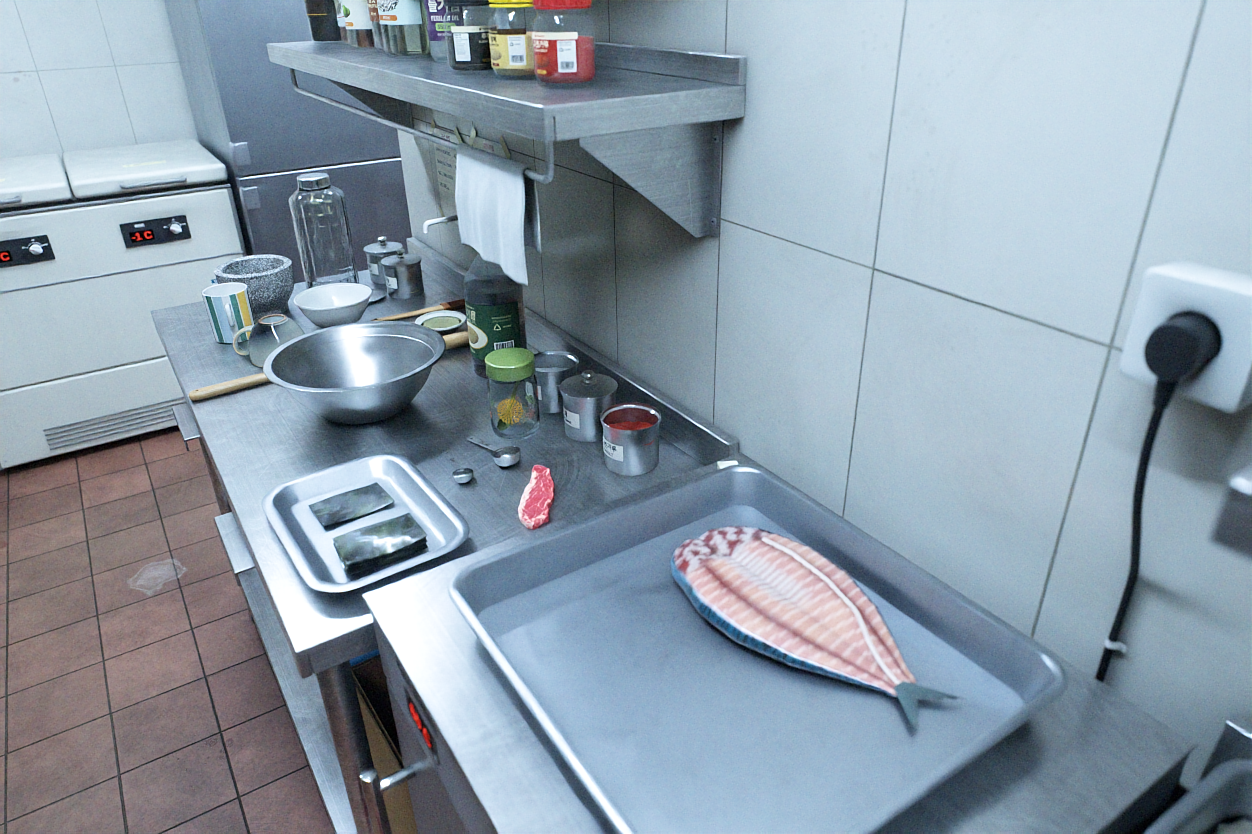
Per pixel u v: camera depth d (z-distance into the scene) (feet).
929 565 2.974
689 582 2.699
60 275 8.852
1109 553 2.376
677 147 3.259
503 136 4.910
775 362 3.385
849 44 2.657
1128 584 2.319
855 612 2.558
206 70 9.087
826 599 2.610
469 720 2.307
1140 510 2.125
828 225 2.941
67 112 10.263
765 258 3.266
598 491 3.737
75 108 10.291
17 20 9.685
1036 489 2.521
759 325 3.407
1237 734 2.121
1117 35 1.996
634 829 1.998
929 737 2.223
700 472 3.430
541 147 4.556
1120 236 2.116
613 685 2.406
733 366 3.630
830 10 2.683
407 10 4.212
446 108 3.345
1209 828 1.999
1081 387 2.312
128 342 9.453
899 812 1.872
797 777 2.120
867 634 2.488
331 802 4.875
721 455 3.765
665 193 3.310
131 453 9.723
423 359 4.635
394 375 4.723
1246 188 1.860
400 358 4.737
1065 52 2.107
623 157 3.142
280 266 5.868
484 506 3.647
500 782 2.127
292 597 3.132
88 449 9.825
